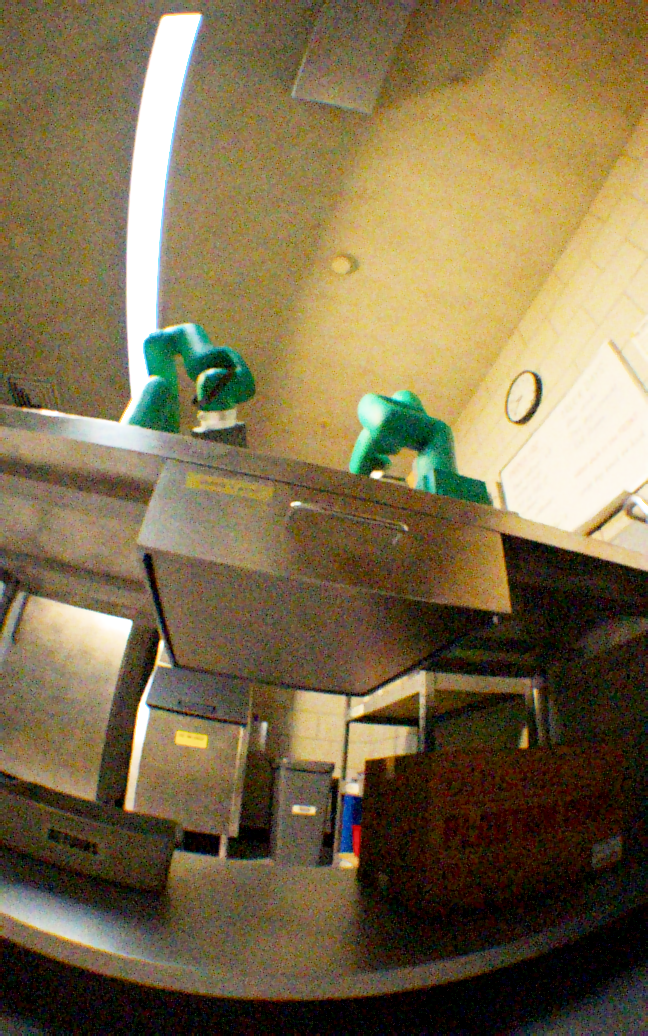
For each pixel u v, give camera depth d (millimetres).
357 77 859
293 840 1734
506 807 598
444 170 1340
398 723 2124
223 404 826
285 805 1821
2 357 2237
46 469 622
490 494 2064
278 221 1632
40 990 221
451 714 1903
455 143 1214
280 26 749
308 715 2890
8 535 838
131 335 2119
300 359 2338
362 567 514
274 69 954
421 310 2001
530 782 629
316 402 2607
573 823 591
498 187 1360
